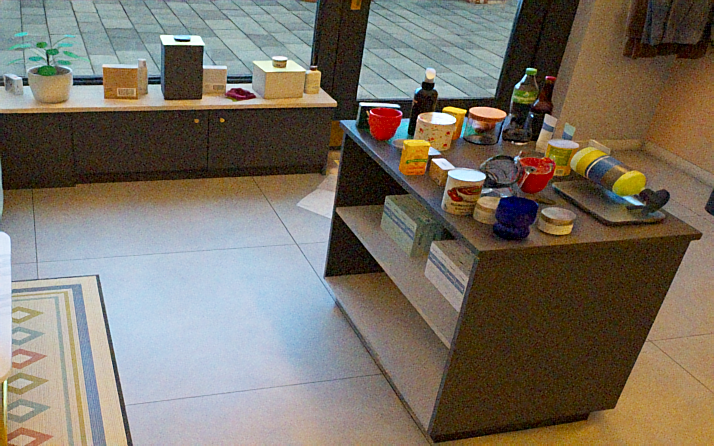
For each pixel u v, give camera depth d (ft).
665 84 14.241
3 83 11.401
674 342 9.016
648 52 12.753
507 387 6.841
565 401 7.196
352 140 8.228
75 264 9.598
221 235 10.559
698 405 7.997
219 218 11.013
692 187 13.394
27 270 9.391
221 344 8.336
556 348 6.715
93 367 7.809
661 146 14.476
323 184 12.317
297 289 9.454
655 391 8.155
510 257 5.934
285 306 9.096
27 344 8.066
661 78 14.143
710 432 7.629
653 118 14.598
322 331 8.693
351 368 8.127
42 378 7.599
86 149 11.302
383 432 7.285
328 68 12.669
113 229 10.487
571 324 6.585
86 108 10.879
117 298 8.987
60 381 7.579
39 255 9.729
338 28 12.320
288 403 7.555
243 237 10.554
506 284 6.091
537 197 6.719
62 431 6.968
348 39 12.526
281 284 9.531
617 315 6.682
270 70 11.542
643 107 14.417
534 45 13.530
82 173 11.501
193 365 7.978
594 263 6.227
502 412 7.031
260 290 9.371
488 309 6.200
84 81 11.711
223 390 7.658
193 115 11.450
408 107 13.560
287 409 7.476
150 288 9.231
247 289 9.370
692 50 12.942
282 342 8.450
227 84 12.310
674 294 10.021
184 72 11.202
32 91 10.878
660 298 6.708
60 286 9.101
